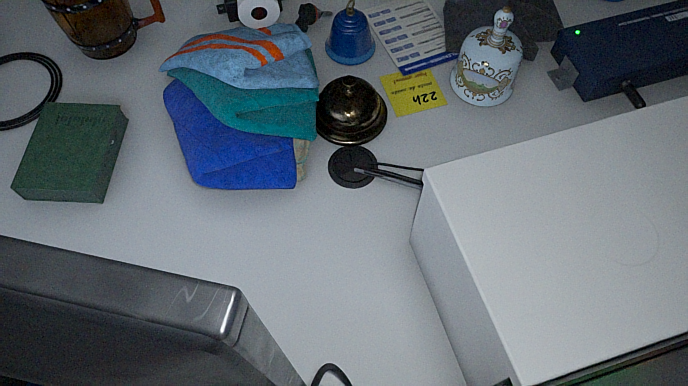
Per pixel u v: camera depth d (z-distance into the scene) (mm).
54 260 173
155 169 668
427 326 570
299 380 366
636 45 702
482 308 423
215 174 602
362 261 606
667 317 408
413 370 547
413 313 577
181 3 815
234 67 603
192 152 598
